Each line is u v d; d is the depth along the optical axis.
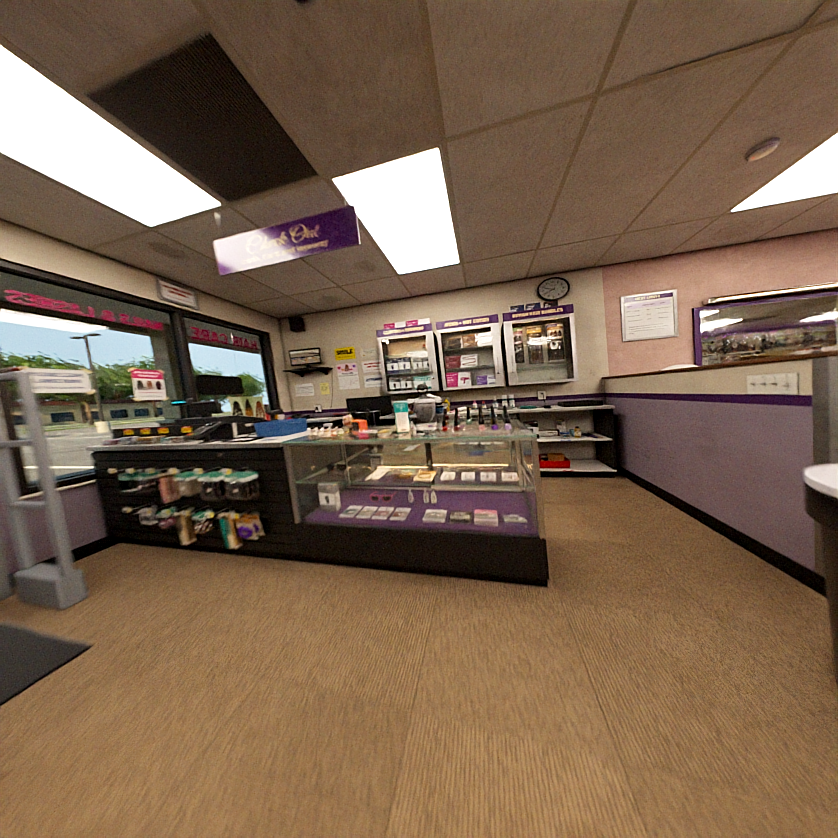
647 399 2.050
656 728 0.682
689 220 1.988
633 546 1.440
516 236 2.051
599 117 1.173
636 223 1.982
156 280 2.241
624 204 1.760
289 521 1.423
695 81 1.056
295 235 1.456
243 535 1.398
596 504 1.970
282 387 3.551
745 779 0.586
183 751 0.699
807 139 1.357
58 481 1.651
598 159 1.393
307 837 0.548
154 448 1.594
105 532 1.810
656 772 0.606
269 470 1.435
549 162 1.393
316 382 3.562
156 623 1.131
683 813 0.546
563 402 2.754
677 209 1.849
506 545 1.155
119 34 0.819
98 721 0.781
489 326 2.700
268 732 0.728
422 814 0.568
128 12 0.776
